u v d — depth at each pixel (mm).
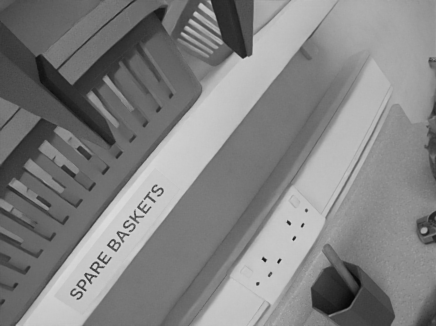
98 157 172
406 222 419
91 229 167
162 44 182
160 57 181
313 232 402
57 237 161
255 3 217
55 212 162
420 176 453
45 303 128
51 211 161
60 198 160
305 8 190
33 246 157
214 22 253
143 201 147
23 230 151
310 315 444
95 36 152
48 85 60
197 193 393
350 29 514
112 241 141
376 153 504
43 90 59
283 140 447
